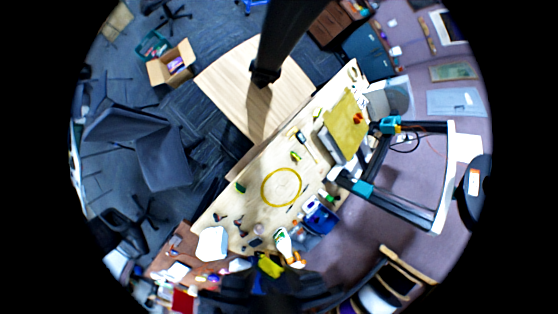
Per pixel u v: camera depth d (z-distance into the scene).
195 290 0.307
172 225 0.876
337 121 0.380
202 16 0.732
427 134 0.238
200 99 0.933
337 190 0.568
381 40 0.720
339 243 0.431
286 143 0.430
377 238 0.314
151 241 0.700
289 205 0.467
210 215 0.353
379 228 0.342
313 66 1.315
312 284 0.063
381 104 0.486
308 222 0.498
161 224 0.810
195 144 0.964
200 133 0.973
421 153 0.368
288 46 0.118
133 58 0.471
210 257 0.237
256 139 0.353
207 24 0.789
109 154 0.456
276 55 0.144
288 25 0.081
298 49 1.218
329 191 0.544
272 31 0.094
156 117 0.391
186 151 0.934
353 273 0.256
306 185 0.485
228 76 0.300
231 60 0.295
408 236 0.205
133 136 0.335
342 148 0.403
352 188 0.335
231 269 0.408
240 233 0.383
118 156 0.547
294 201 0.467
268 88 0.347
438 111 0.326
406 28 0.464
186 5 0.577
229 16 0.856
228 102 0.311
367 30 0.752
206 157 1.015
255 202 0.412
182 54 0.639
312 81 1.330
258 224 0.407
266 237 0.449
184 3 0.549
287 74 0.363
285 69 0.358
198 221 0.336
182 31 0.692
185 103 0.880
